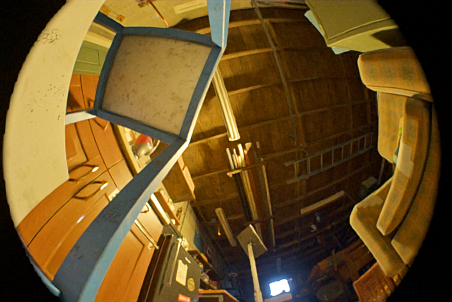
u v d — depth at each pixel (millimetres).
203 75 385
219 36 277
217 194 2857
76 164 340
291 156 2586
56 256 119
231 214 3053
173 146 375
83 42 649
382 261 170
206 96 2216
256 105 2269
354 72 1888
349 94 2092
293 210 3074
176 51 378
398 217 166
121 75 393
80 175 345
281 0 1206
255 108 2286
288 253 3647
